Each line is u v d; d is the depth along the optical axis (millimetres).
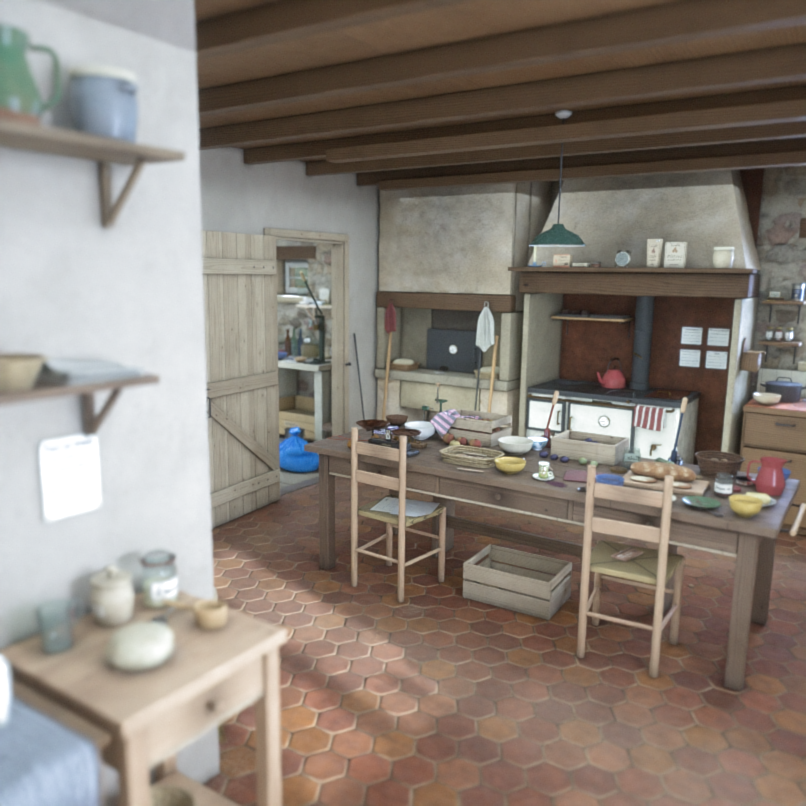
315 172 5612
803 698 3107
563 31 2485
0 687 1518
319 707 2995
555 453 4073
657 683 3208
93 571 2086
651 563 3382
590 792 2524
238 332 5106
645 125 3380
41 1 1790
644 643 3557
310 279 7985
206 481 2406
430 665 3329
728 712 3008
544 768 2643
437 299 6237
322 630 3644
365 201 6346
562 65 2983
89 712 1626
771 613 3895
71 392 1732
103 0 1924
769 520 3055
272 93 3220
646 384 5901
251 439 5312
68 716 1580
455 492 3820
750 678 3257
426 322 6665
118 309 2061
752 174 5455
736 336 4999
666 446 5419
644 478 3526
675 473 3511
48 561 1965
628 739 2815
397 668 3302
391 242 6436
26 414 1871
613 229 5477
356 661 3356
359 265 6370
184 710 1730
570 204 5698
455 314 6491
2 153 1751
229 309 5001
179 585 2357
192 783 2250
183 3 2131
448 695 3097
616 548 3563
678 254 5034
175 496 2305
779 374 5528
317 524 5179
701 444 5923
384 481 3927
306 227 5746
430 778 2582
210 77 3238
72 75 1764
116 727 1574
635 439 5538
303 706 3021
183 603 2009
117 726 1571
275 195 5425
